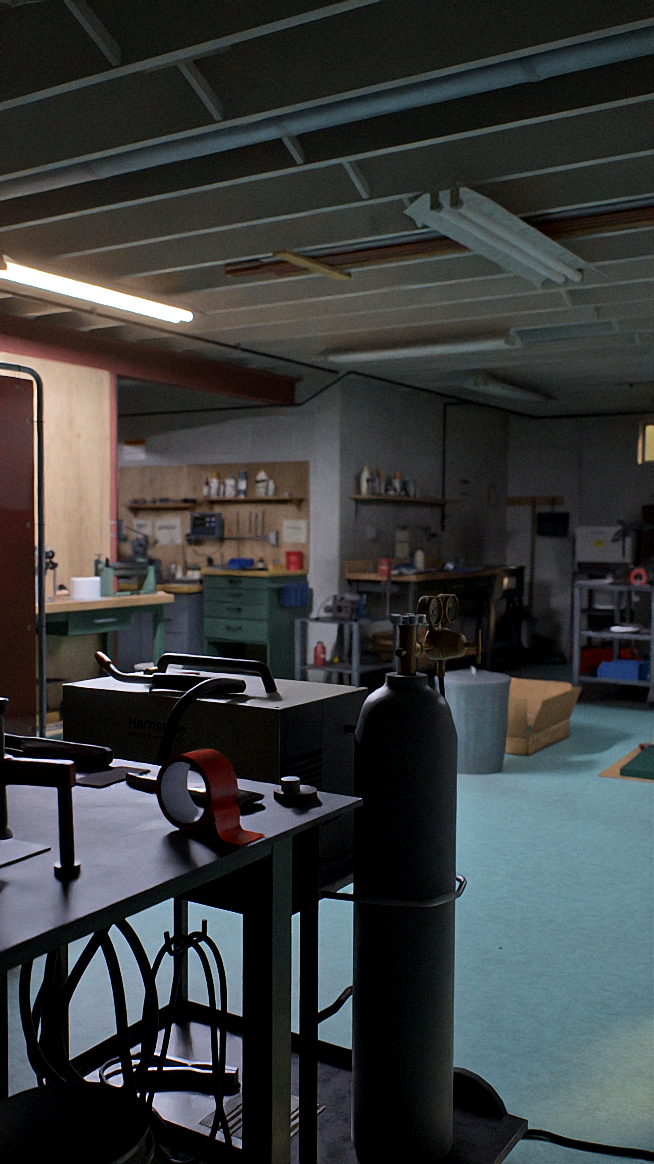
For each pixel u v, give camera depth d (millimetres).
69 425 6067
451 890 1820
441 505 9392
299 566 8008
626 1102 2316
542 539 10460
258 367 7871
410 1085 1791
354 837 1845
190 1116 1976
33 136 3338
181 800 1369
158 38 2543
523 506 10550
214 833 1316
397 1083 1791
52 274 4632
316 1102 1835
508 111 2944
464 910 3472
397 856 1773
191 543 8590
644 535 9584
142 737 1969
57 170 3547
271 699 1908
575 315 5772
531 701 6518
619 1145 2154
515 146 3362
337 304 5610
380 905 1787
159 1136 1919
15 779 1180
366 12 2705
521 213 3786
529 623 10161
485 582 8899
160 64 2692
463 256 4786
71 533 6108
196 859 1212
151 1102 1912
